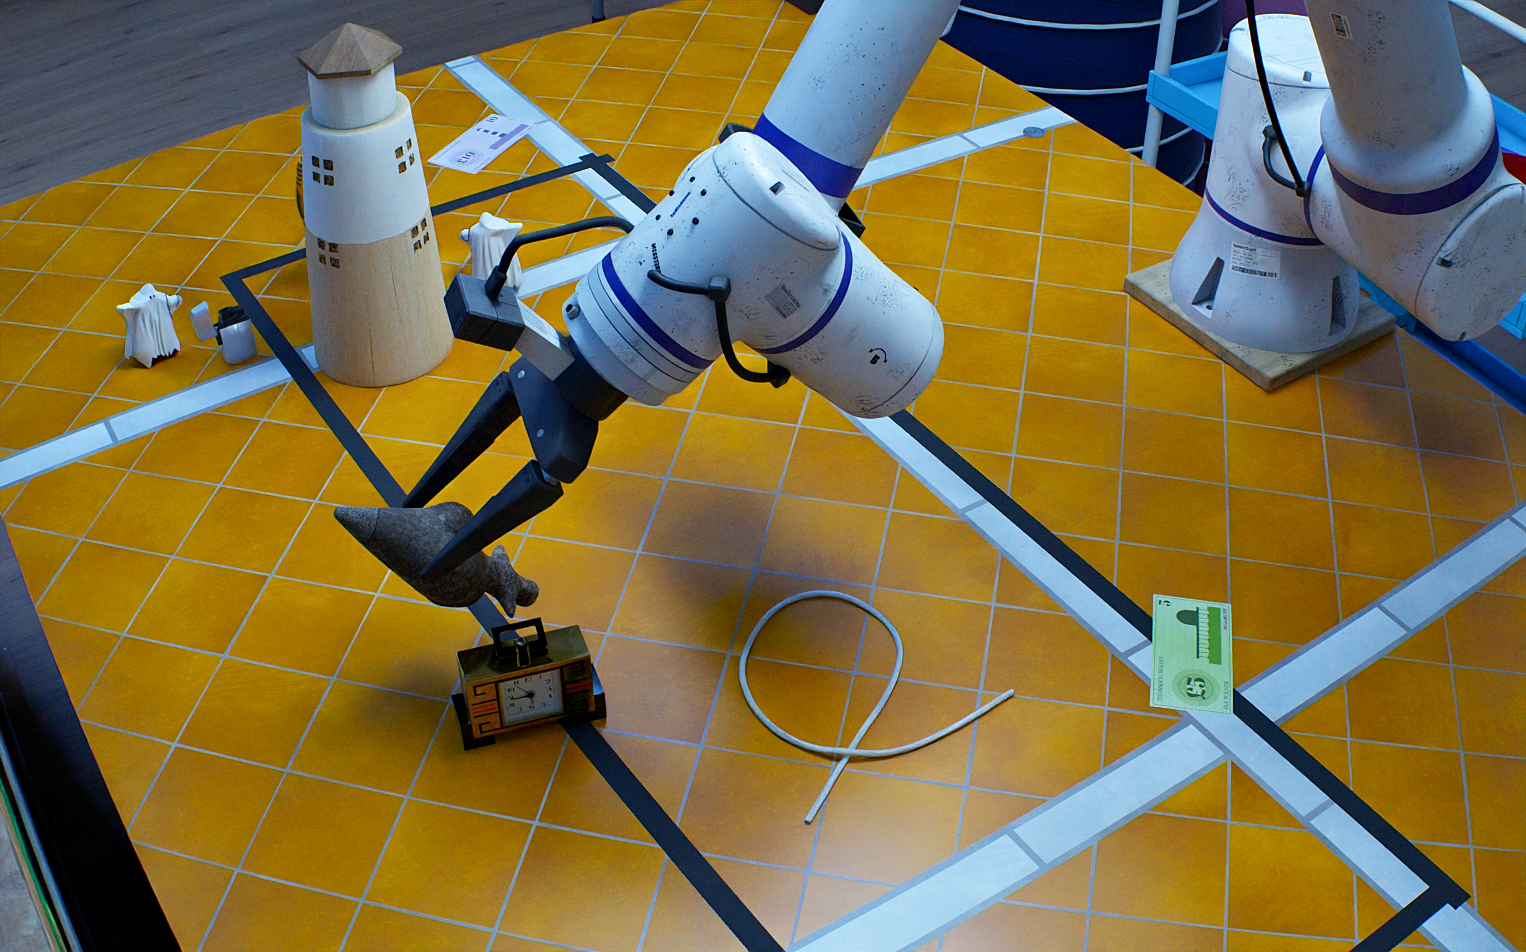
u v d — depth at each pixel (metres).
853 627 1.291
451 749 1.183
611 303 1.056
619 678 1.244
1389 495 1.427
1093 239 1.750
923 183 1.833
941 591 1.324
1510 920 1.059
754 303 1.056
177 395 1.507
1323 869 1.104
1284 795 1.159
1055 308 1.644
